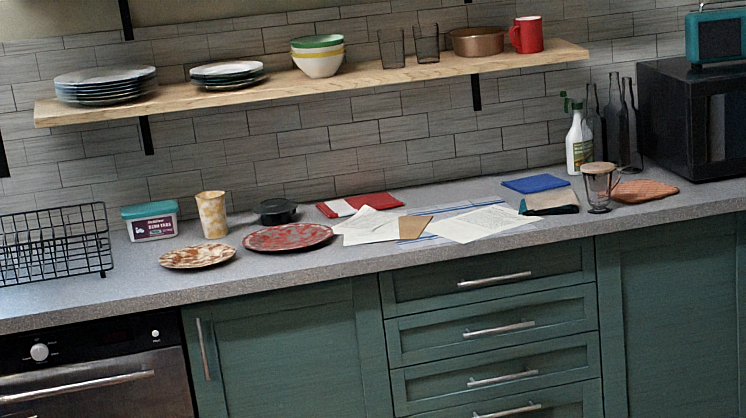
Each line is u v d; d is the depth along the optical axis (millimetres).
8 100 3617
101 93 3443
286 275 3370
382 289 3512
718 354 3941
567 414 3830
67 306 3221
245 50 3787
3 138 3642
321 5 3835
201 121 3807
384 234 3599
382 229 3643
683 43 4238
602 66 4169
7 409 3265
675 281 3815
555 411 3813
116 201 3796
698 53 3931
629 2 4134
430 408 3667
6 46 3573
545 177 4048
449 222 3673
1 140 3650
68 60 3637
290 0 3801
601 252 3697
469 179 4104
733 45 3946
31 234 3745
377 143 4001
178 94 3586
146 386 3365
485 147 4121
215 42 3753
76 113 3431
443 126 4054
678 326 3865
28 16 3583
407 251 3463
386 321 3544
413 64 3797
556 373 3768
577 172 4063
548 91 4134
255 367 3468
